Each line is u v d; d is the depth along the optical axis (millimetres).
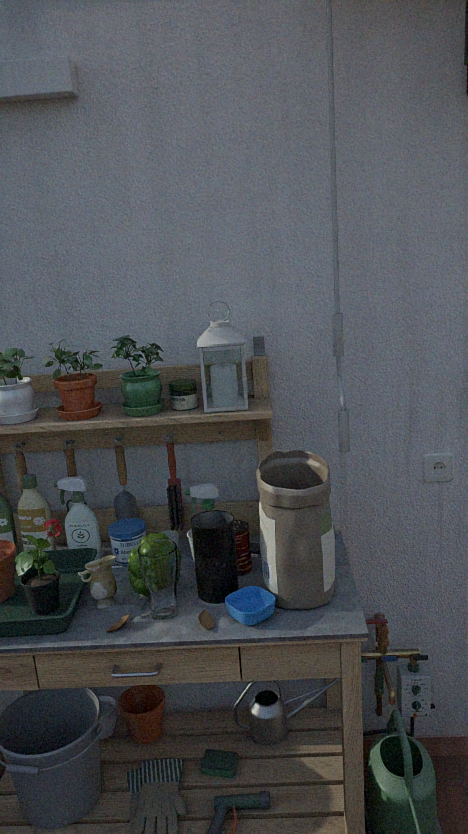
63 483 1754
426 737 2141
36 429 1684
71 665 1482
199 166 1690
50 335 1823
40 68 1583
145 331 1812
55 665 1483
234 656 1463
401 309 1776
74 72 1620
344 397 1673
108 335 1818
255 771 1848
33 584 1549
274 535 1468
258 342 1808
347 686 1471
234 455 1905
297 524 1448
